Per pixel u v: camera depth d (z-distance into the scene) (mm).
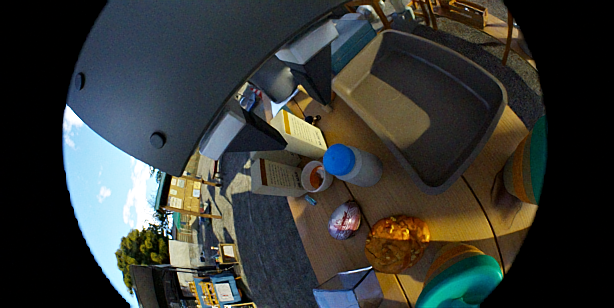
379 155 218
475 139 87
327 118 338
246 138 67
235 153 3765
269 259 1428
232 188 3179
